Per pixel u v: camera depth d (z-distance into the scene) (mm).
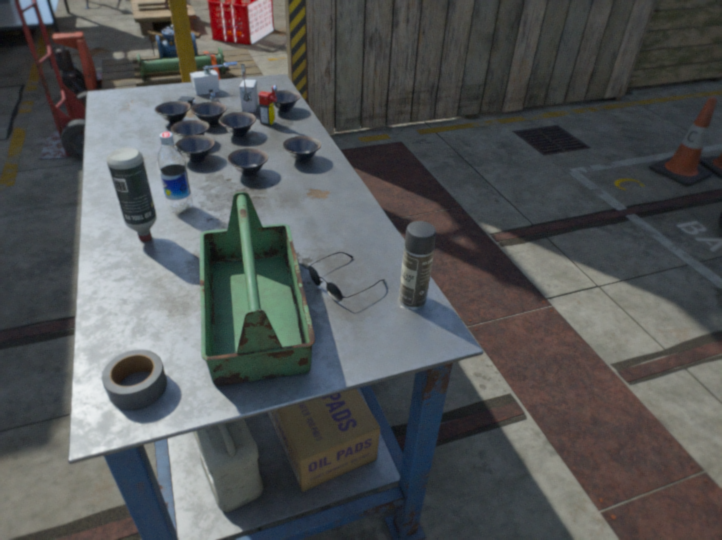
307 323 1067
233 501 1456
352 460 1559
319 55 3449
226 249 1327
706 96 4669
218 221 1483
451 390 2141
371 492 1804
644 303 2575
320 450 1461
